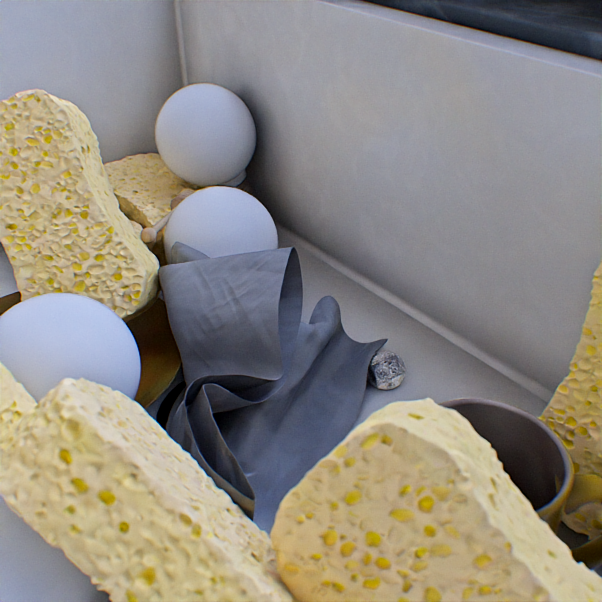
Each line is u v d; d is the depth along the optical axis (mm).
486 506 264
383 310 600
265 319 454
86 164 518
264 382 441
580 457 393
